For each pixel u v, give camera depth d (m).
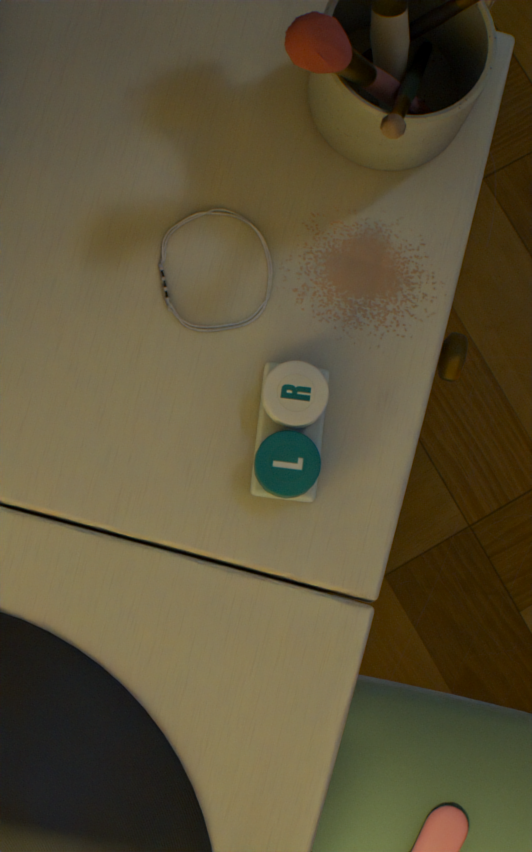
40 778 1.022
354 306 1.033
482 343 1.786
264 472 1.012
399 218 1.034
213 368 1.032
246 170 1.035
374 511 1.029
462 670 1.776
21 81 1.037
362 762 1.314
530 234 1.789
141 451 1.030
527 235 1.789
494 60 0.941
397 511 1.030
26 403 1.031
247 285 1.033
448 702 1.318
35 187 1.035
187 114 1.036
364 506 1.029
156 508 1.029
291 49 0.896
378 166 1.024
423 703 1.316
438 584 1.779
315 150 1.035
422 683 1.776
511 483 1.782
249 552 1.028
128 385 1.031
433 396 1.784
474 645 1.777
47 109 1.036
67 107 1.036
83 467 1.030
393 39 0.955
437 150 1.014
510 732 1.315
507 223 1.790
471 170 1.035
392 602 1.778
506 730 1.315
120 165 1.035
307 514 1.029
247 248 1.034
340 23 0.997
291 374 1.014
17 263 1.034
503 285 1.788
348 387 1.031
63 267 1.033
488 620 1.778
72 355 1.032
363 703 1.316
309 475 1.012
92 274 1.033
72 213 1.034
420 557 1.780
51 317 1.033
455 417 1.784
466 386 1.785
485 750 1.315
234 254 1.034
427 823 1.304
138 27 1.038
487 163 1.792
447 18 0.951
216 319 1.032
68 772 1.022
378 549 1.028
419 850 1.302
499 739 1.315
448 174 1.035
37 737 1.023
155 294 1.033
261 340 1.032
